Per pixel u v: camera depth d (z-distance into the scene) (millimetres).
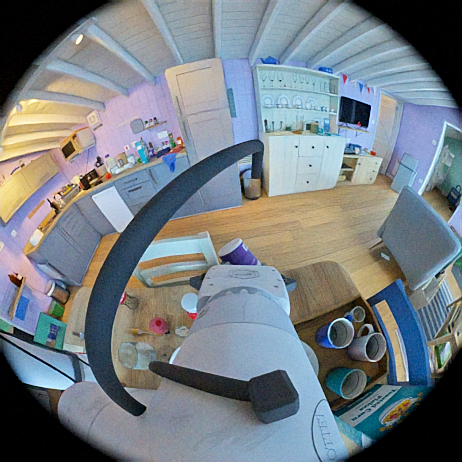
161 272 576
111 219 1770
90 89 635
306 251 1349
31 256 780
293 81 1160
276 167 1691
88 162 1548
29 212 825
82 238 1552
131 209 1713
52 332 671
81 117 978
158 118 1418
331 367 234
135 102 1178
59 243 1114
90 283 1386
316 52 680
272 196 2047
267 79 1166
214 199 1787
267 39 613
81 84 480
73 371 95
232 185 1678
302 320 332
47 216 1172
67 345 285
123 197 1560
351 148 1763
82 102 694
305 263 1263
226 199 1807
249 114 1536
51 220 1133
